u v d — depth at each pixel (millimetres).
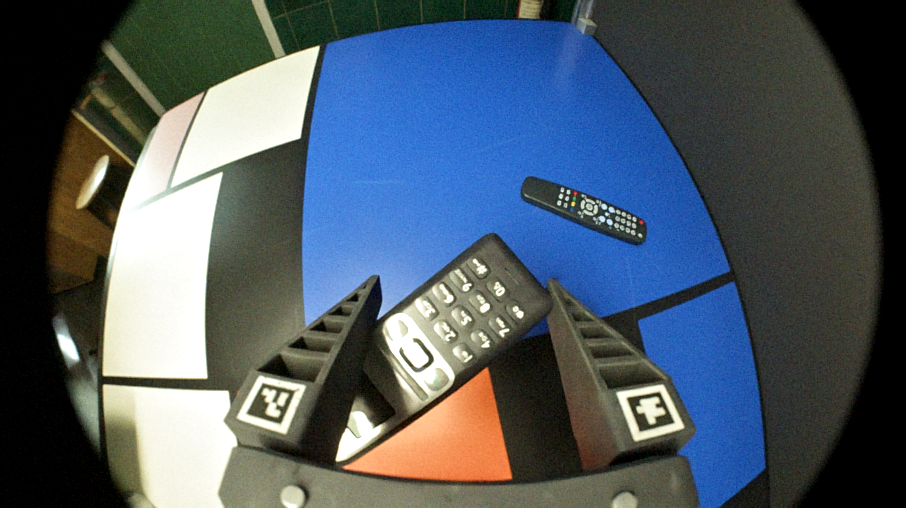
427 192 448
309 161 468
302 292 390
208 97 560
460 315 136
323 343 104
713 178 434
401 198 444
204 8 684
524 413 344
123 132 956
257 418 66
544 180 438
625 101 549
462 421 340
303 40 1071
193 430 297
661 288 404
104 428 256
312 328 108
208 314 368
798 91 205
